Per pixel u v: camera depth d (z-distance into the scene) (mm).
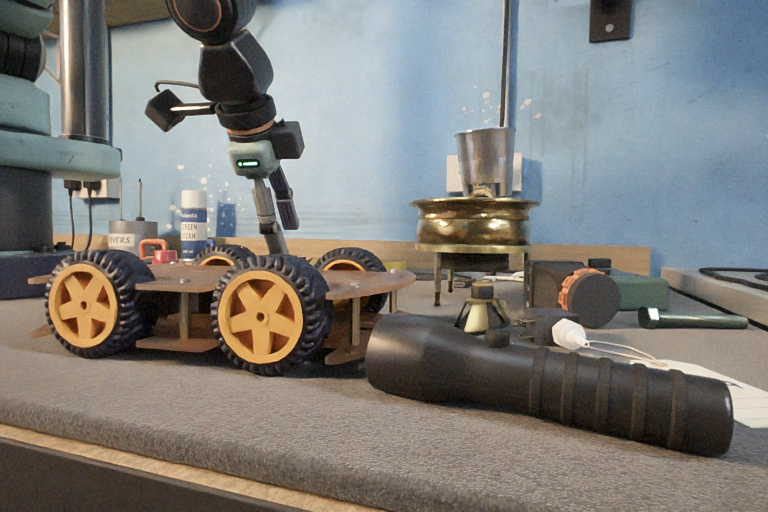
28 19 469
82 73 585
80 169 526
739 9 757
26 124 492
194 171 1136
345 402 197
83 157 526
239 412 184
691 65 782
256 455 152
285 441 160
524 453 154
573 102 846
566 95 849
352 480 141
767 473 143
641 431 154
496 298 363
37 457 174
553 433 169
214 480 155
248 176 358
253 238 1056
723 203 775
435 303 454
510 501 127
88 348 253
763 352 293
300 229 1044
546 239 871
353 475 141
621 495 130
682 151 792
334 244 989
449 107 921
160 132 1167
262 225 381
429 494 133
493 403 183
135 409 186
